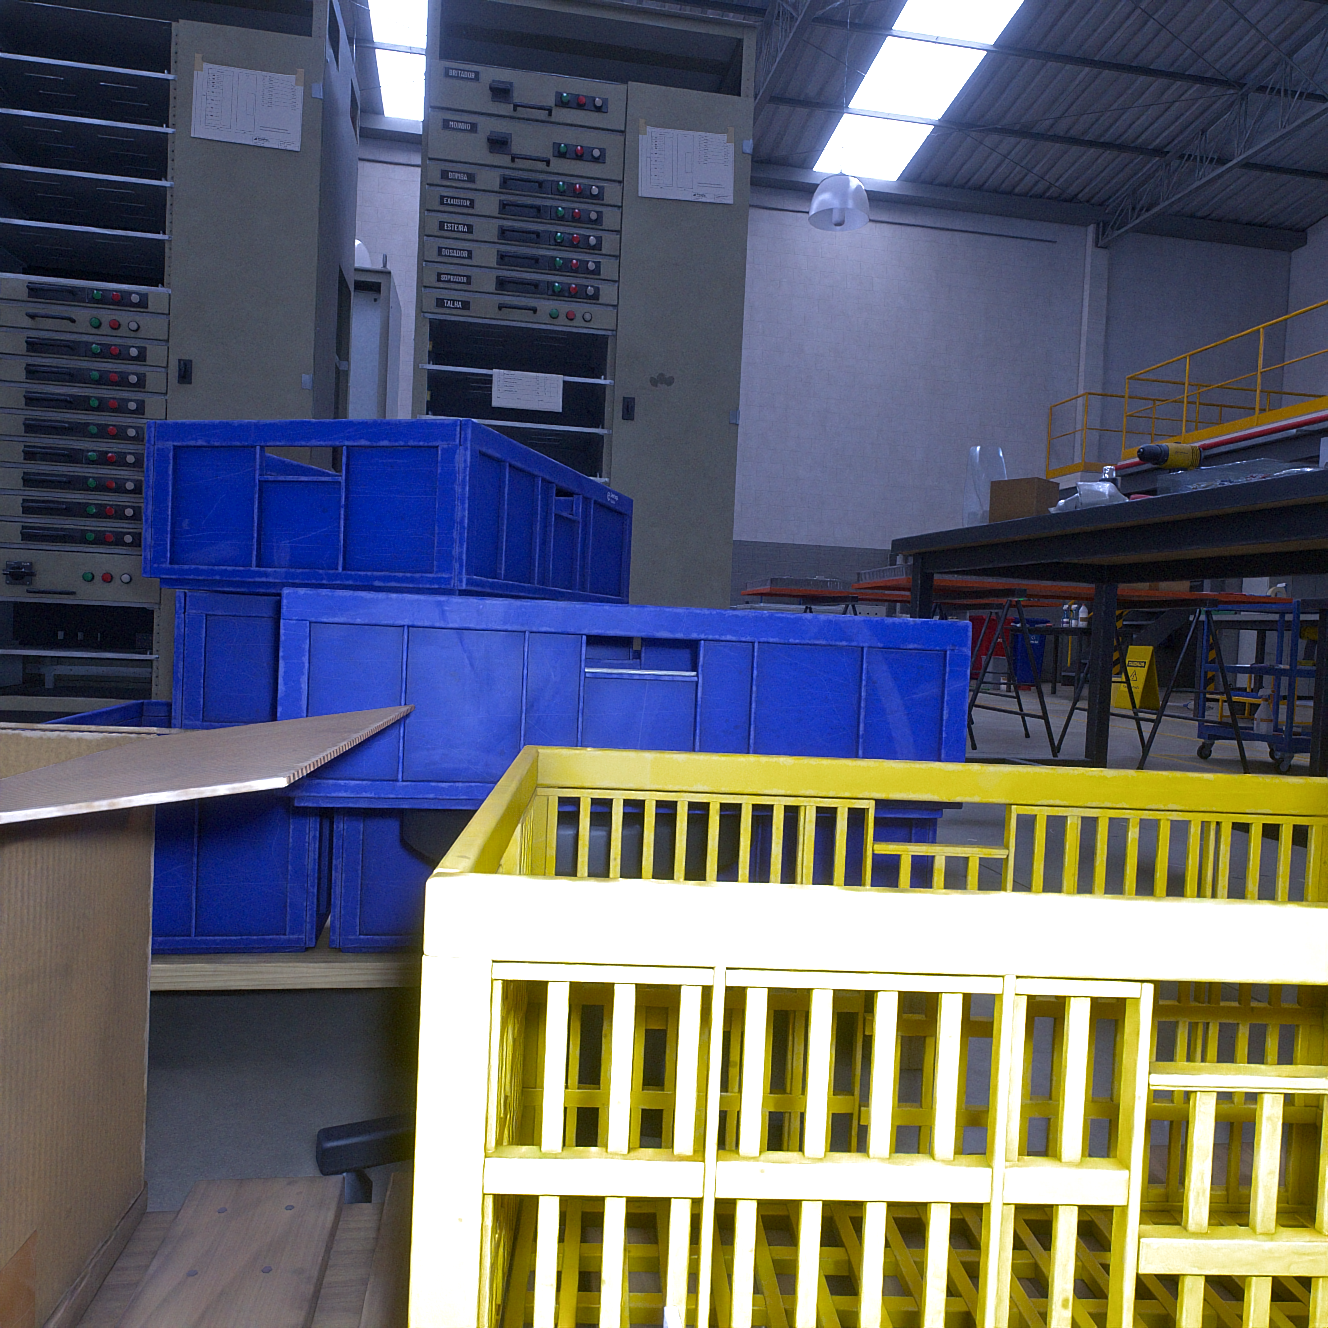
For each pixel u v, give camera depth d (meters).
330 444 0.989
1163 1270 0.333
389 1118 0.922
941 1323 0.334
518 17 3.182
